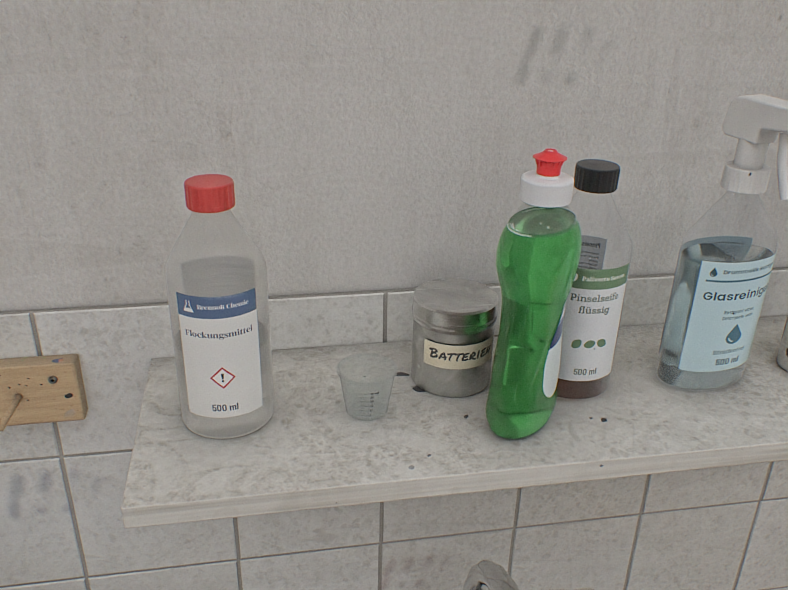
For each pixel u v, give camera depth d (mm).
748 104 573
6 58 565
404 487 547
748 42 662
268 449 571
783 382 674
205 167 626
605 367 630
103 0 560
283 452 568
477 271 714
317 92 616
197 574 808
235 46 589
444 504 827
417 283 708
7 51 563
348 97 622
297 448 573
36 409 670
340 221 668
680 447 585
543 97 651
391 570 856
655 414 624
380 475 547
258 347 561
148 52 580
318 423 602
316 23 593
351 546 831
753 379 677
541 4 617
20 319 650
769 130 572
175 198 633
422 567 862
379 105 629
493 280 721
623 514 882
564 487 847
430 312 611
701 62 663
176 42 581
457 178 670
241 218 651
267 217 654
